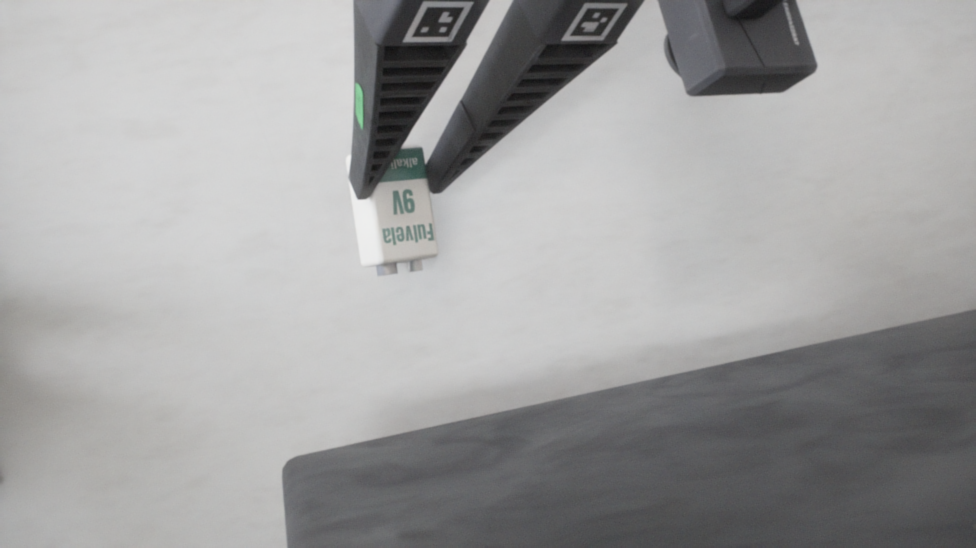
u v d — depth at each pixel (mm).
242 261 557
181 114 548
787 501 292
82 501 553
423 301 572
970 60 611
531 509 321
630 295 589
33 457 548
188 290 554
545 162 578
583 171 581
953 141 612
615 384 591
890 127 606
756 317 601
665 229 590
